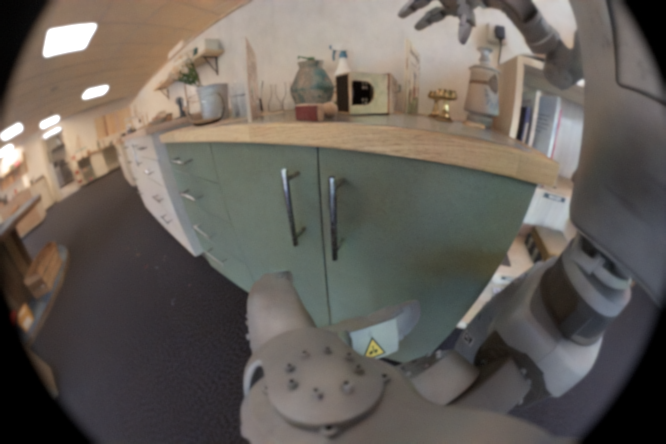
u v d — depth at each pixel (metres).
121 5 0.508
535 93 0.286
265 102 0.983
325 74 0.467
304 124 0.305
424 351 0.451
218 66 1.018
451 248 0.288
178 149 0.585
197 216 0.735
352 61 0.706
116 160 3.788
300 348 0.059
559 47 0.126
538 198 0.550
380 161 0.285
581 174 0.053
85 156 2.516
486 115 0.363
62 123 1.678
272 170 0.394
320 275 0.479
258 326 0.086
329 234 0.398
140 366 0.399
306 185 0.369
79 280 0.616
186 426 0.260
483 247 0.260
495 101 0.337
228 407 0.398
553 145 0.303
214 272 1.031
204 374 0.496
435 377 0.106
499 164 0.196
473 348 0.259
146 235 1.280
